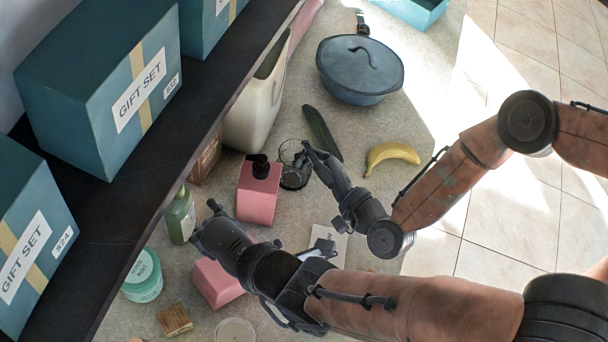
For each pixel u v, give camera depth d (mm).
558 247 2192
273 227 1022
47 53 424
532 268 2104
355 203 821
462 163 713
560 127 610
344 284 439
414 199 761
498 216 2242
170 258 947
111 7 472
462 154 707
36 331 395
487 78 2806
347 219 846
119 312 865
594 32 3518
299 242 1012
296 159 882
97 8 469
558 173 2469
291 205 1059
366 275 429
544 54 3094
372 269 1001
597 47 3374
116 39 445
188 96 586
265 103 996
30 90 415
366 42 1269
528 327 278
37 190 362
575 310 260
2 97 479
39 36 508
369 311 387
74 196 486
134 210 489
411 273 2009
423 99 1306
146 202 497
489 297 312
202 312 896
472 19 3148
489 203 2277
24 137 516
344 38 1272
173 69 551
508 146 653
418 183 762
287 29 1032
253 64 633
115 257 457
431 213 749
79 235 462
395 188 1125
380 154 1134
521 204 2305
